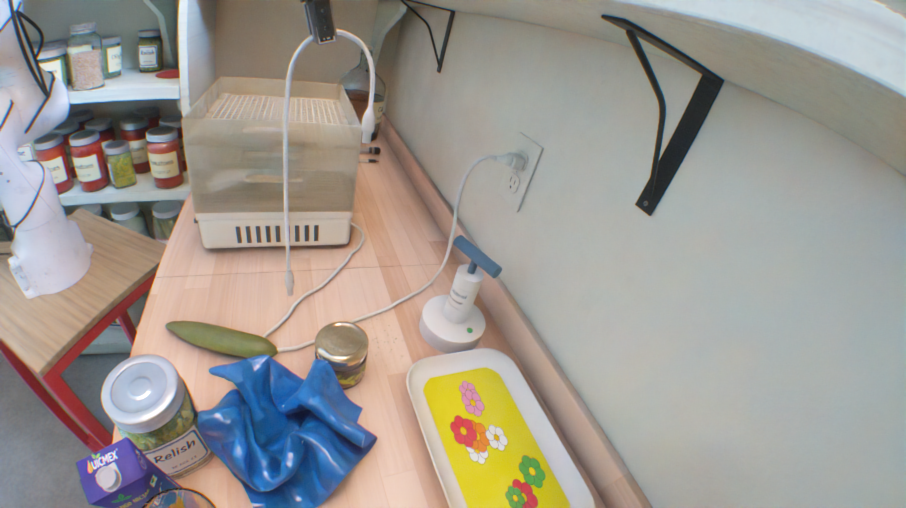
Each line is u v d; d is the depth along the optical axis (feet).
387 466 1.216
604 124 1.290
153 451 0.781
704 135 0.933
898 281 0.484
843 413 0.582
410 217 2.699
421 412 1.410
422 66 3.028
